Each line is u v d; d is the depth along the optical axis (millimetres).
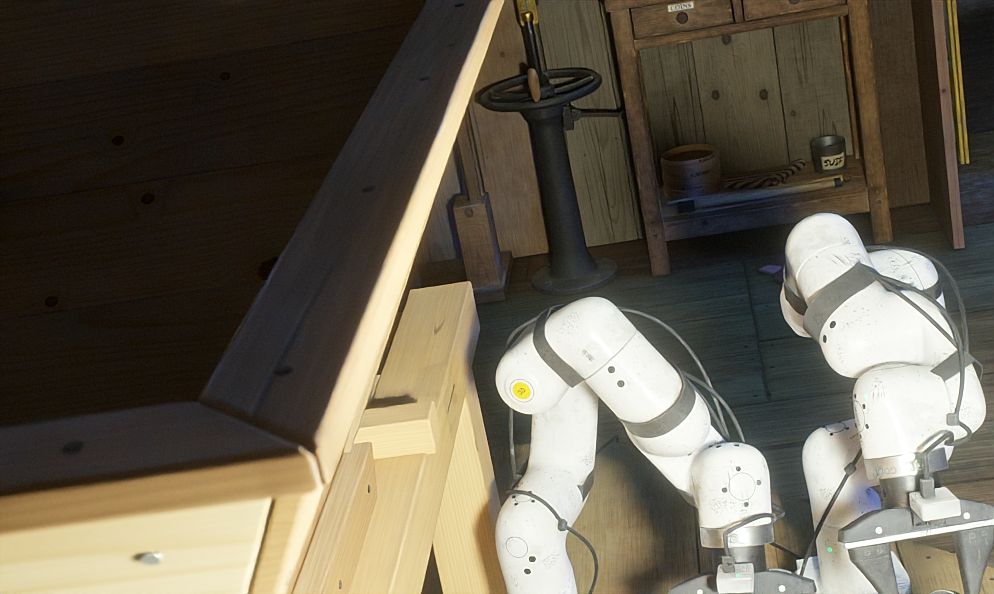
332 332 561
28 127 1674
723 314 4579
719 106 5086
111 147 1657
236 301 1614
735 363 4261
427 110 827
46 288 1646
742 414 3983
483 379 4464
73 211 1653
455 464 1991
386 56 1628
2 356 1642
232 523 505
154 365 1617
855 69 4673
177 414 518
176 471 484
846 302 1668
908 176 5062
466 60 920
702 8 4642
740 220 4872
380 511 1568
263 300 604
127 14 1675
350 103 1626
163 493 486
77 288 1641
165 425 512
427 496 1640
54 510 490
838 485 1877
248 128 1638
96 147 1660
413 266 5019
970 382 1598
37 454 509
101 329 1631
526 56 5073
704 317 4584
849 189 4810
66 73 1676
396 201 690
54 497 489
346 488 1492
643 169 4821
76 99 1670
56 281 1645
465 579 2048
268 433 495
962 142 4665
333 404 506
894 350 1649
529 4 4788
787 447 3790
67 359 1631
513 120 5149
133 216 1643
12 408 1633
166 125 1652
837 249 1716
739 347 4351
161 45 1665
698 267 4952
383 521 1548
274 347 557
